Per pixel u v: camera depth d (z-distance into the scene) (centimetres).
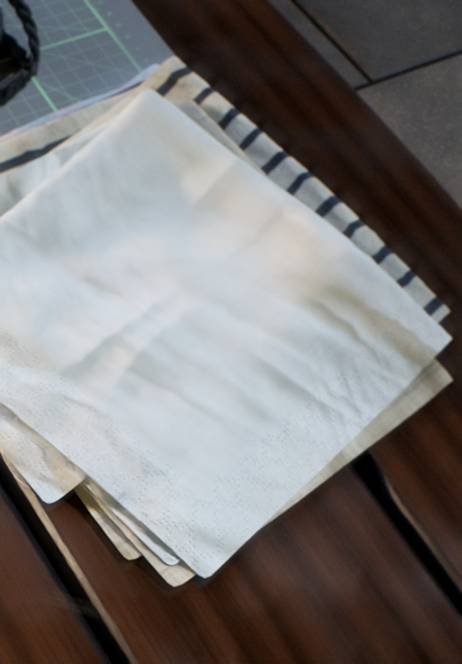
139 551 58.6
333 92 71.6
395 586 58.1
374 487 61.1
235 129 67.6
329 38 183.8
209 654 56.7
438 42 183.1
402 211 67.7
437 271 65.9
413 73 180.2
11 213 64.1
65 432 60.2
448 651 56.7
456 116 176.5
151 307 62.6
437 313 63.8
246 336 62.1
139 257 63.9
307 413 61.2
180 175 65.6
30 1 74.3
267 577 58.3
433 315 63.7
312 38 183.0
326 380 61.8
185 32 73.6
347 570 58.4
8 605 57.6
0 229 63.7
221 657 56.6
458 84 179.4
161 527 58.6
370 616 57.4
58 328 62.1
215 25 73.9
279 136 70.0
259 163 66.8
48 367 61.4
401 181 68.6
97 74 71.5
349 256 63.0
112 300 62.7
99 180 65.1
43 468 60.1
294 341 62.1
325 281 63.0
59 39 72.8
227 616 57.5
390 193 68.2
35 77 71.4
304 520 59.5
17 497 61.1
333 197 65.7
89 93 70.9
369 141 69.9
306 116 70.7
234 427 60.4
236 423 60.5
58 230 64.2
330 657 56.5
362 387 62.0
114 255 63.9
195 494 59.2
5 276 63.3
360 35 183.4
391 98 177.8
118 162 65.5
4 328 62.4
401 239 66.8
